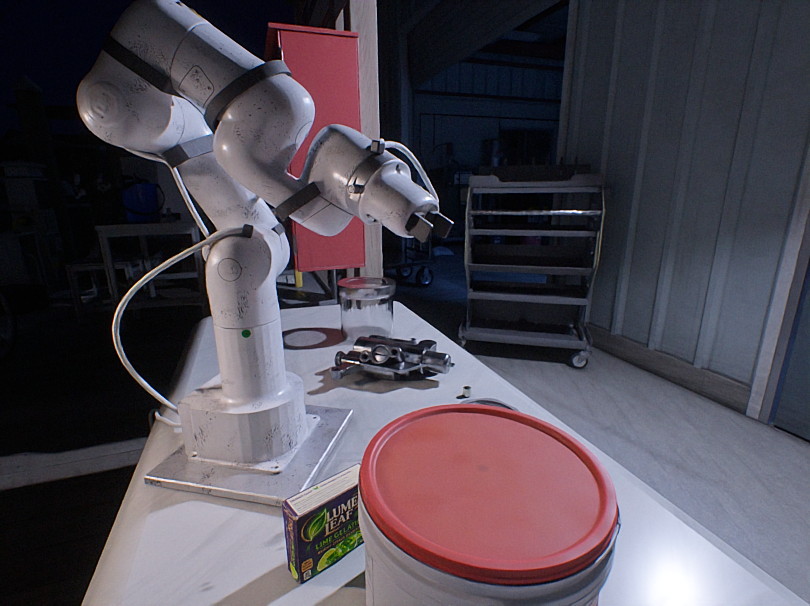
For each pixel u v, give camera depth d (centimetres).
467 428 36.4
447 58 430.0
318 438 56.4
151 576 37.8
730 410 183.0
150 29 39.9
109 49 40.4
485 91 709.2
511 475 30.4
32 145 539.6
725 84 176.0
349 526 39.5
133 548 40.8
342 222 47.6
